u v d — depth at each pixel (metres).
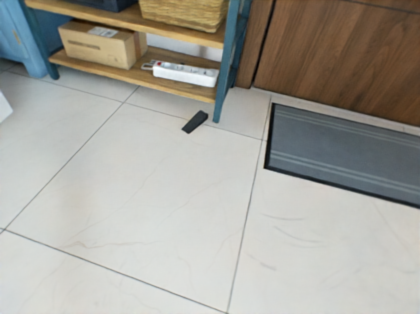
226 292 0.568
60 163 0.775
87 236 0.626
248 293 0.571
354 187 0.810
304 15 0.899
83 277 0.562
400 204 0.785
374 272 0.631
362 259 0.651
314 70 1.028
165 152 0.847
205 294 0.561
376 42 0.892
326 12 0.873
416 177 0.866
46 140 0.835
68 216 0.658
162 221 0.673
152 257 0.606
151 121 0.951
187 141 0.894
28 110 0.930
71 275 0.563
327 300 0.576
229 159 0.852
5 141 0.816
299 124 1.011
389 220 0.742
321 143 0.943
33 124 0.882
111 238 0.628
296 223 0.706
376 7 0.822
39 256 0.584
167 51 1.132
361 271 0.629
